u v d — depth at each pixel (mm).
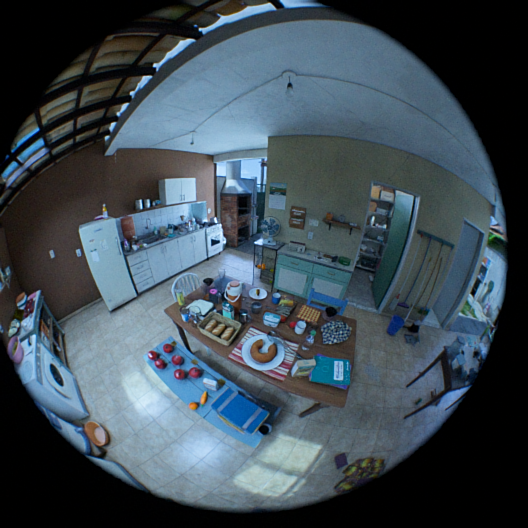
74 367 765
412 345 1232
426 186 1068
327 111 1022
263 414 520
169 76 456
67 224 1339
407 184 1272
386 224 3067
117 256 1870
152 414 766
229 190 4226
